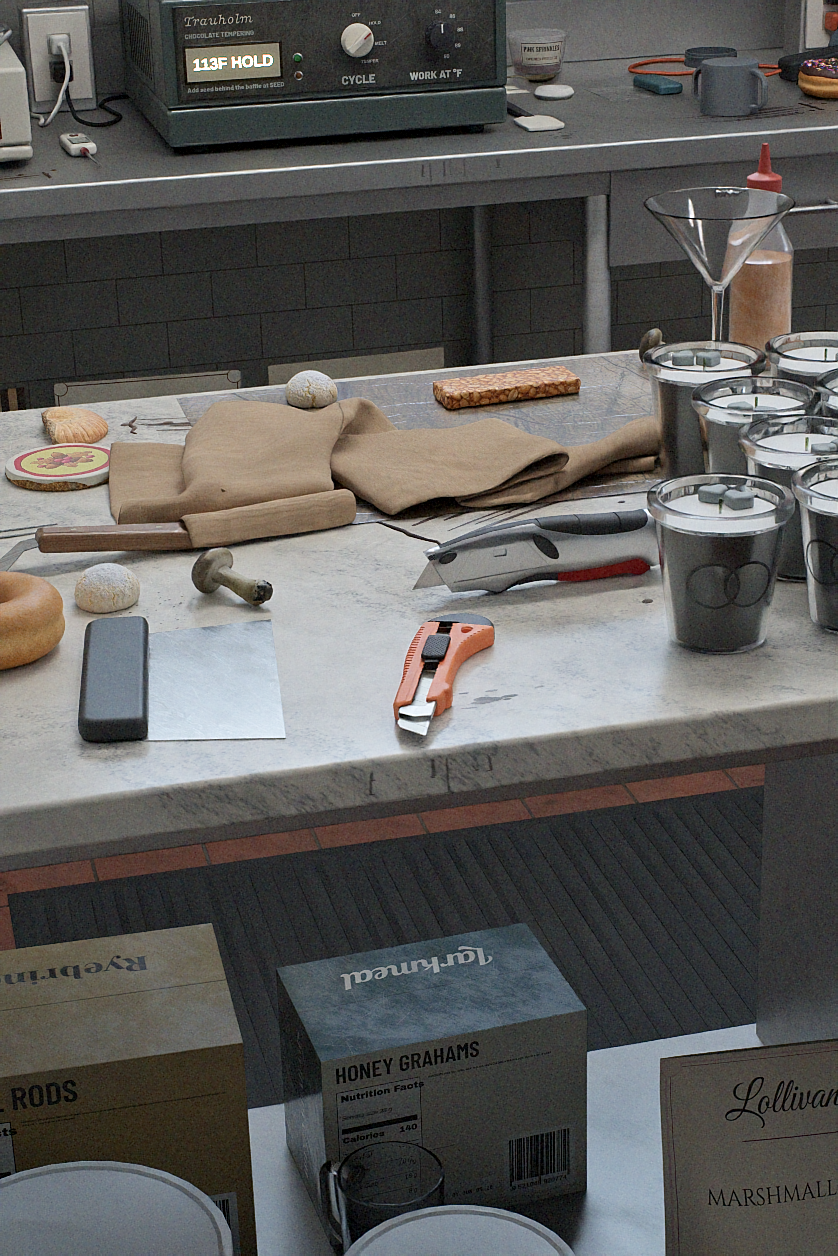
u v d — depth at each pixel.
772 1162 1.703
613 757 1.294
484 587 1.474
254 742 1.280
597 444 1.685
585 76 3.447
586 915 2.859
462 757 1.269
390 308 3.680
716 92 3.083
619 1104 2.142
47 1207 1.662
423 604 1.466
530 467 1.660
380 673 1.365
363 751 1.265
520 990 1.980
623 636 1.408
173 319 3.597
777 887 2.138
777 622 1.422
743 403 1.549
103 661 1.356
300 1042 1.960
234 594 1.492
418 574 1.517
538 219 3.687
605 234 3.016
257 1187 2.039
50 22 3.217
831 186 3.064
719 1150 1.700
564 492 1.660
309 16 2.901
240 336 3.635
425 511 1.630
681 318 3.815
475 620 1.404
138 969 1.935
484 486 1.632
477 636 1.384
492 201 2.958
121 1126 1.830
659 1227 1.970
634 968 2.739
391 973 2.013
